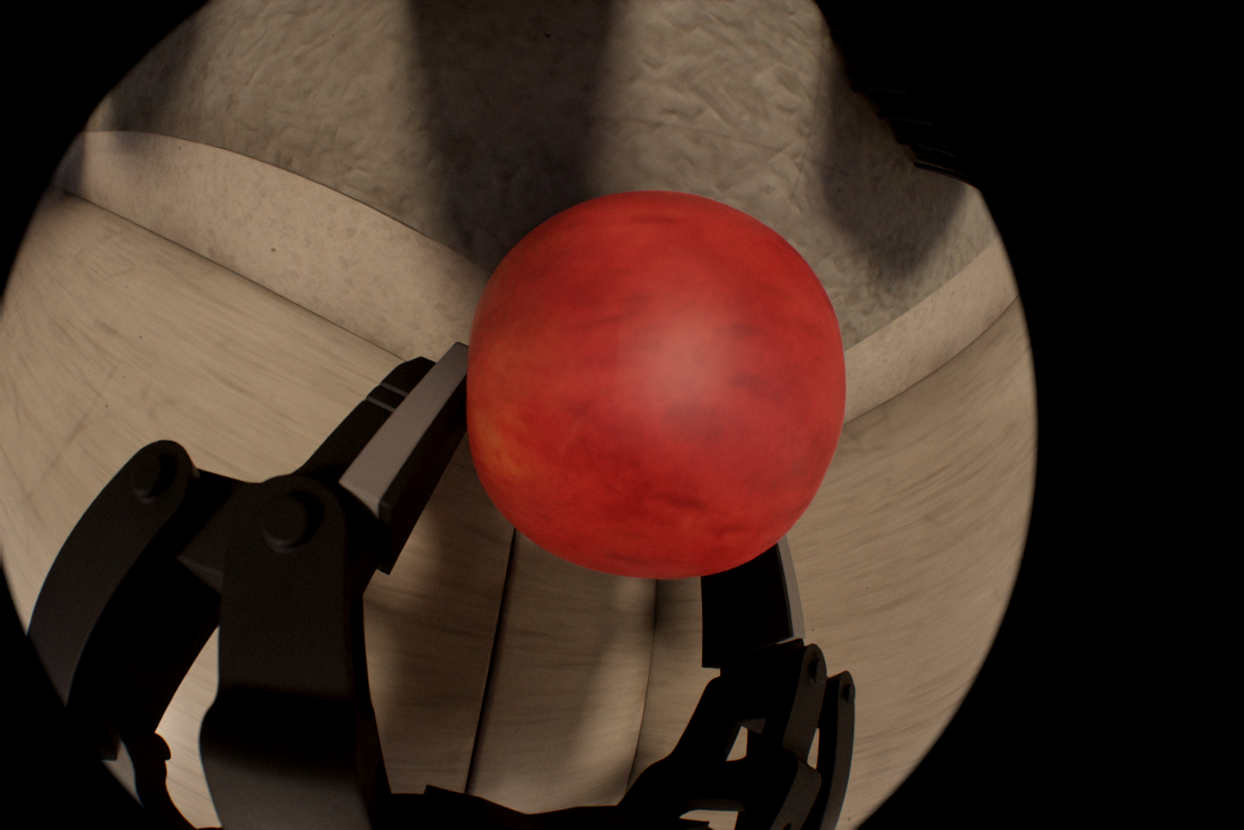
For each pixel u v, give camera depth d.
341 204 0.063
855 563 0.067
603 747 0.090
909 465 0.057
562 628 0.105
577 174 0.052
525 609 0.101
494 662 0.088
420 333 0.099
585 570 0.122
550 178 0.054
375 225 0.068
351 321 0.098
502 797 0.062
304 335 0.092
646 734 0.100
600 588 0.123
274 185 0.056
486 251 0.071
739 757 0.059
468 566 0.097
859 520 0.072
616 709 0.101
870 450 0.076
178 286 0.066
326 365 0.094
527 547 0.111
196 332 0.068
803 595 0.081
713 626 0.052
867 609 0.054
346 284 0.085
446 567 0.093
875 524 0.065
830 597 0.070
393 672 0.070
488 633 0.090
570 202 0.058
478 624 0.090
